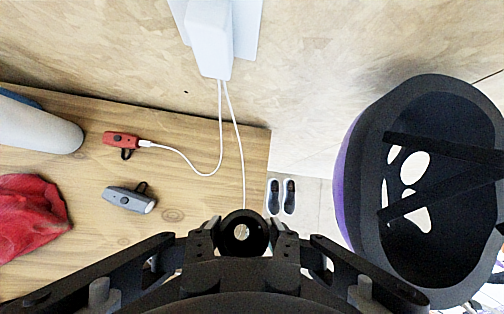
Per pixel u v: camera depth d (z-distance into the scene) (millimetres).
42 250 295
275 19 151
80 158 323
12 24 192
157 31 178
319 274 93
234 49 183
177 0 140
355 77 209
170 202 339
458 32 143
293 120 352
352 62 187
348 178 167
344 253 82
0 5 170
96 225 313
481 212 180
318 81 224
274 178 1249
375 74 200
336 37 161
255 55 189
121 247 314
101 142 333
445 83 165
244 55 189
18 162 306
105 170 327
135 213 326
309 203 1280
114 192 291
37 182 294
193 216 342
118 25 177
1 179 282
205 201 350
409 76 197
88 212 313
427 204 118
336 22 147
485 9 125
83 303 51
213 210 350
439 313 1335
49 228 285
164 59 219
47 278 290
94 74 272
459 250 183
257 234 149
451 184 109
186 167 353
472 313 663
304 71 209
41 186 298
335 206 201
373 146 154
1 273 281
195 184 351
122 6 156
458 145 110
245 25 154
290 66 204
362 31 152
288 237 99
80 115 333
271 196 1157
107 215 318
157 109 381
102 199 320
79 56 233
